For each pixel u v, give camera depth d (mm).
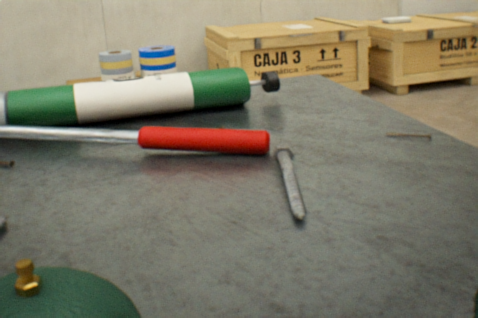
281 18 3554
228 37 2739
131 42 3365
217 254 271
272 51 2823
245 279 247
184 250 277
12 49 3214
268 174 376
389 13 3723
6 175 400
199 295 236
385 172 365
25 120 494
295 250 270
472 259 249
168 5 3373
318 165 387
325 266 253
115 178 384
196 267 260
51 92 509
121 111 519
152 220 314
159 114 543
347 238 279
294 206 308
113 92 518
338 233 285
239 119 519
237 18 3487
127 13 3326
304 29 2971
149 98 523
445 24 3116
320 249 270
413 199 320
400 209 308
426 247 263
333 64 2915
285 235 287
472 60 3113
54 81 3305
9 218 325
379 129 461
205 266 260
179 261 266
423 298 222
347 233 284
